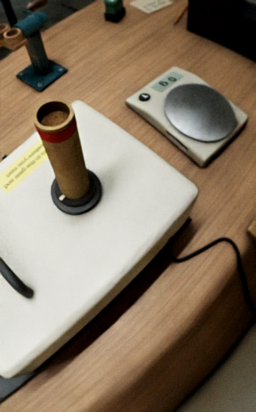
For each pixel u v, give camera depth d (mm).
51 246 369
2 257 376
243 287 401
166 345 399
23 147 430
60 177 326
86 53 643
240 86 533
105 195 379
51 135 258
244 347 338
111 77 601
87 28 681
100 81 602
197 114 485
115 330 425
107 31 663
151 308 425
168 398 367
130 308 432
